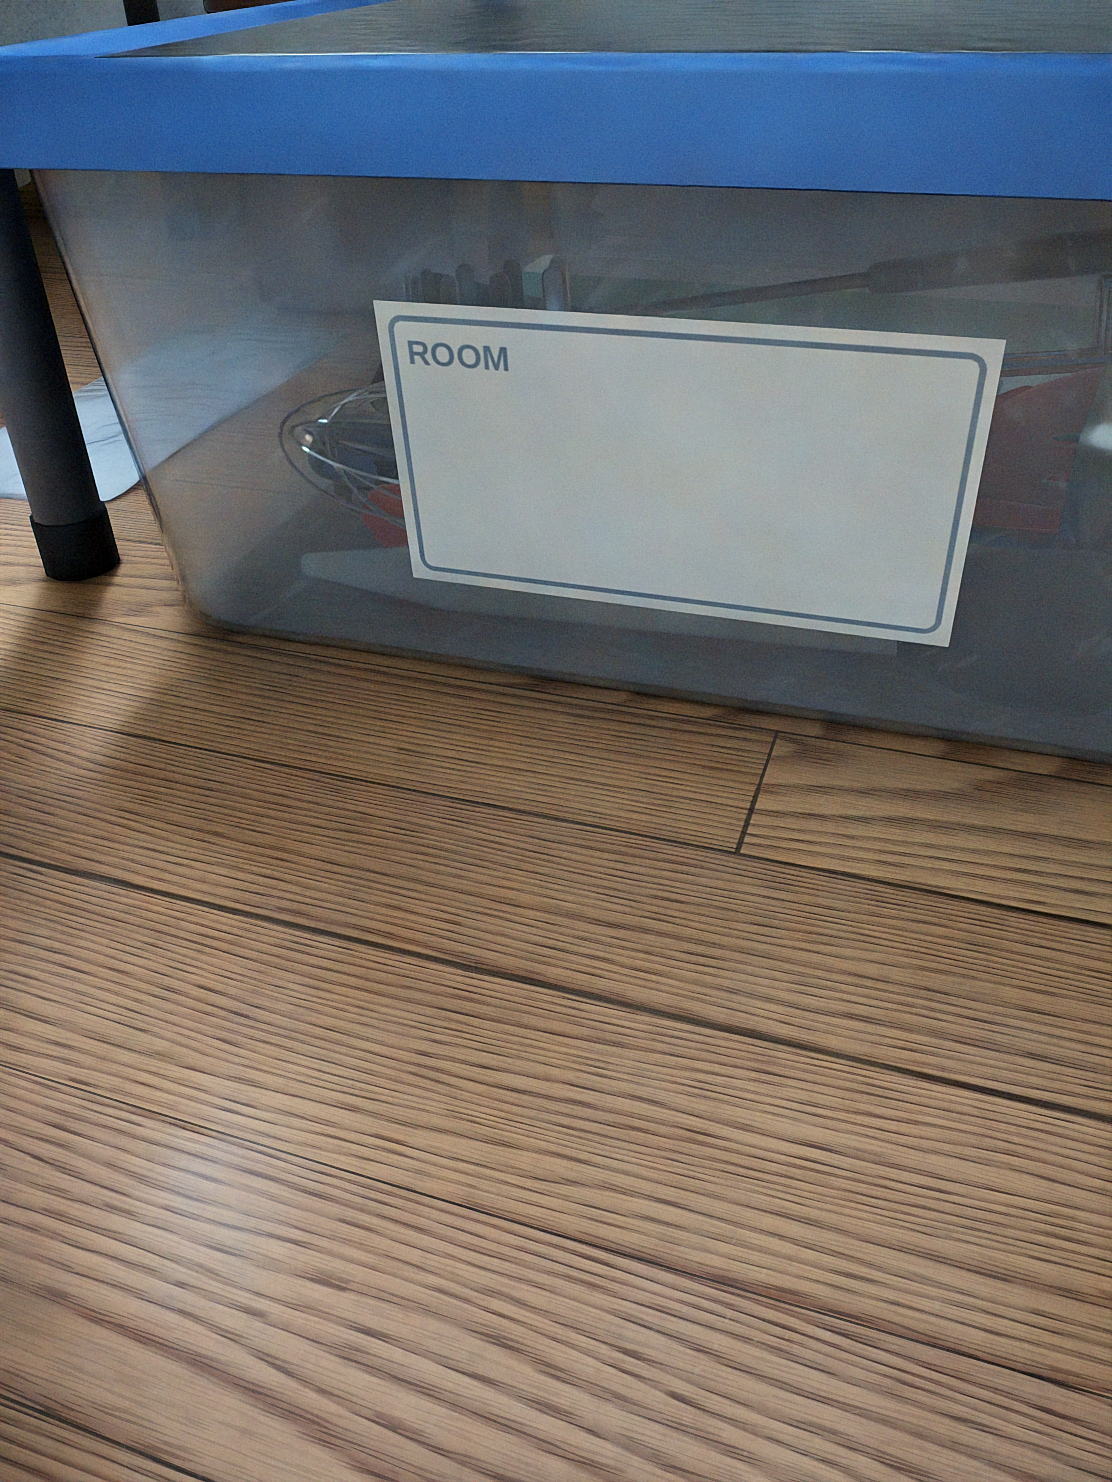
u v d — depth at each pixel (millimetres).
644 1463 184
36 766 342
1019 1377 193
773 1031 254
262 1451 187
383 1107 241
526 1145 232
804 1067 246
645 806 318
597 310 473
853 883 291
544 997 264
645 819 314
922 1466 182
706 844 305
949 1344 197
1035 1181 222
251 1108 241
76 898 295
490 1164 229
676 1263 211
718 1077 244
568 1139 233
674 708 356
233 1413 192
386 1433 189
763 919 282
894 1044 250
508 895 291
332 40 305
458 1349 199
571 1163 229
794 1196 221
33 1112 242
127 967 275
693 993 263
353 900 291
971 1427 186
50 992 269
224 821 318
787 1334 200
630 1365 196
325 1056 252
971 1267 208
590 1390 193
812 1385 193
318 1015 261
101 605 421
